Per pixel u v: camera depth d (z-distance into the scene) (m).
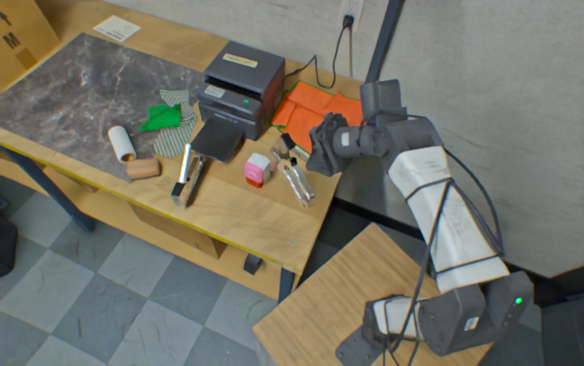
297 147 1.050
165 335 1.574
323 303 0.808
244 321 1.621
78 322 1.587
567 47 0.912
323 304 0.807
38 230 1.821
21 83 1.145
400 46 1.086
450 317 0.387
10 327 1.571
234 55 1.027
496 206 1.464
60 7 1.383
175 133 1.054
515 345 1.612
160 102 1.125
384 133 0.494
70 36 1.290
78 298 1.644
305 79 1.216
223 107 0.964
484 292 0.420
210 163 1.005
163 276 1.719
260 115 1.004
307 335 0.769
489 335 0.416
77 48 1.253
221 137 1.004
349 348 0.749
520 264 1.712
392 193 1.680
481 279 0.382
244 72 0.989
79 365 1.496
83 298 1.645
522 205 1.399
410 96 1.214
